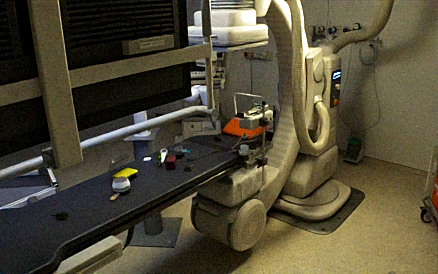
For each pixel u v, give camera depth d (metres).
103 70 1.275
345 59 3.956
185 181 1.966
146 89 1.472
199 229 2.724
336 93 3.207
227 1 2.121
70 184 3.902
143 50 1.362
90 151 4.763
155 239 2.929
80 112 1.275
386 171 3.866
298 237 2.888
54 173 4.174
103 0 1.258
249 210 2.496
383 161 4.000
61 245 1.468
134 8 1.362
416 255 2.564
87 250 1.520
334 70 3.099
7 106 1.077
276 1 2.428
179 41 1.545
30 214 1.689
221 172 2.168
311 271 2.509
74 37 1.194
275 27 2.698
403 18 3.402
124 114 1.441
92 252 1.507
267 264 2.610
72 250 1.509
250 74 4.907
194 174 2.036
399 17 3.425
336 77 3.137
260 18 4.530
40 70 1.076
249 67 4.882
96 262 1.479
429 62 3.362
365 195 3.427
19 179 2.395
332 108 3.226
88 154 4.670
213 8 2.183
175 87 1.586
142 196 1.827
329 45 3.161
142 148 2.697
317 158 3.235
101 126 5.710
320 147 2.788
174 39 1.521
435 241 2.693
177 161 2.206
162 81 1.525
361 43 3.777
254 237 2.621
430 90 3.435
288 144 3.015
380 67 3.717
